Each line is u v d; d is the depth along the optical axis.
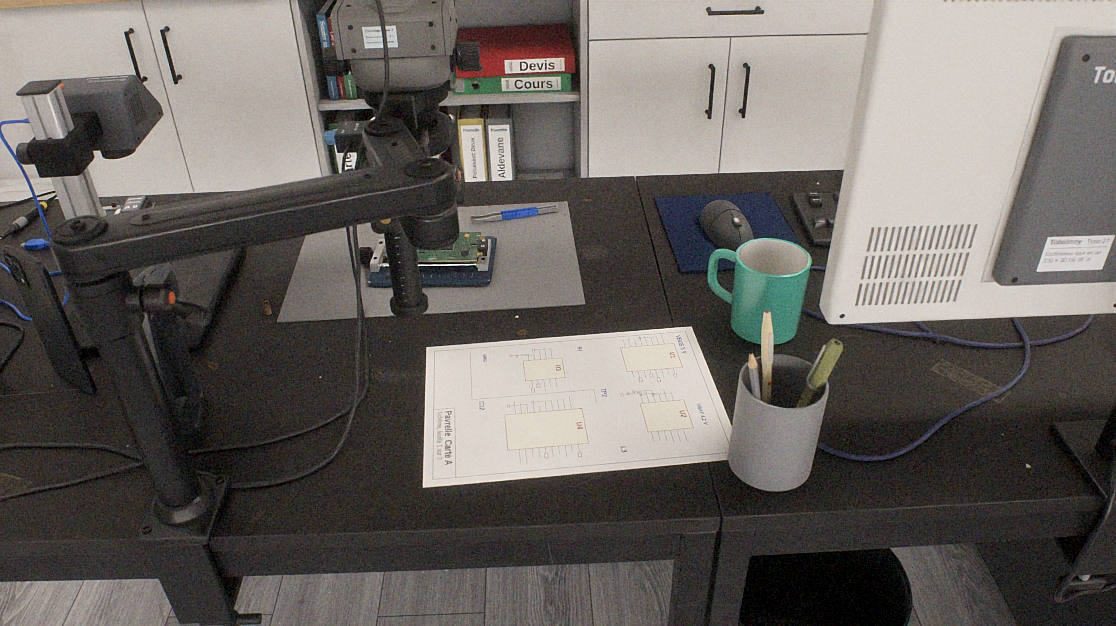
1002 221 0.712
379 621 1.507
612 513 0.741
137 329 0.634
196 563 0.729
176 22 2.137
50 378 0.909
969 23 0.615
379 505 0.754
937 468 0.775
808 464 0.751
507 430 0.829
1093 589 0.834
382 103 0.800
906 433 0.814
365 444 0.818
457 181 0.826
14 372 0.919
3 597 1.553
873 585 1.273
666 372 0.898
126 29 2.141
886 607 1.241
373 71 0.889
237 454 0.809
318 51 2.321
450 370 0.907
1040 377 0.878
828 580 1.348
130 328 0.622
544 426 0.833
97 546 0.728
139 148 2.327
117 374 0.639
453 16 0.910
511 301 1.010
